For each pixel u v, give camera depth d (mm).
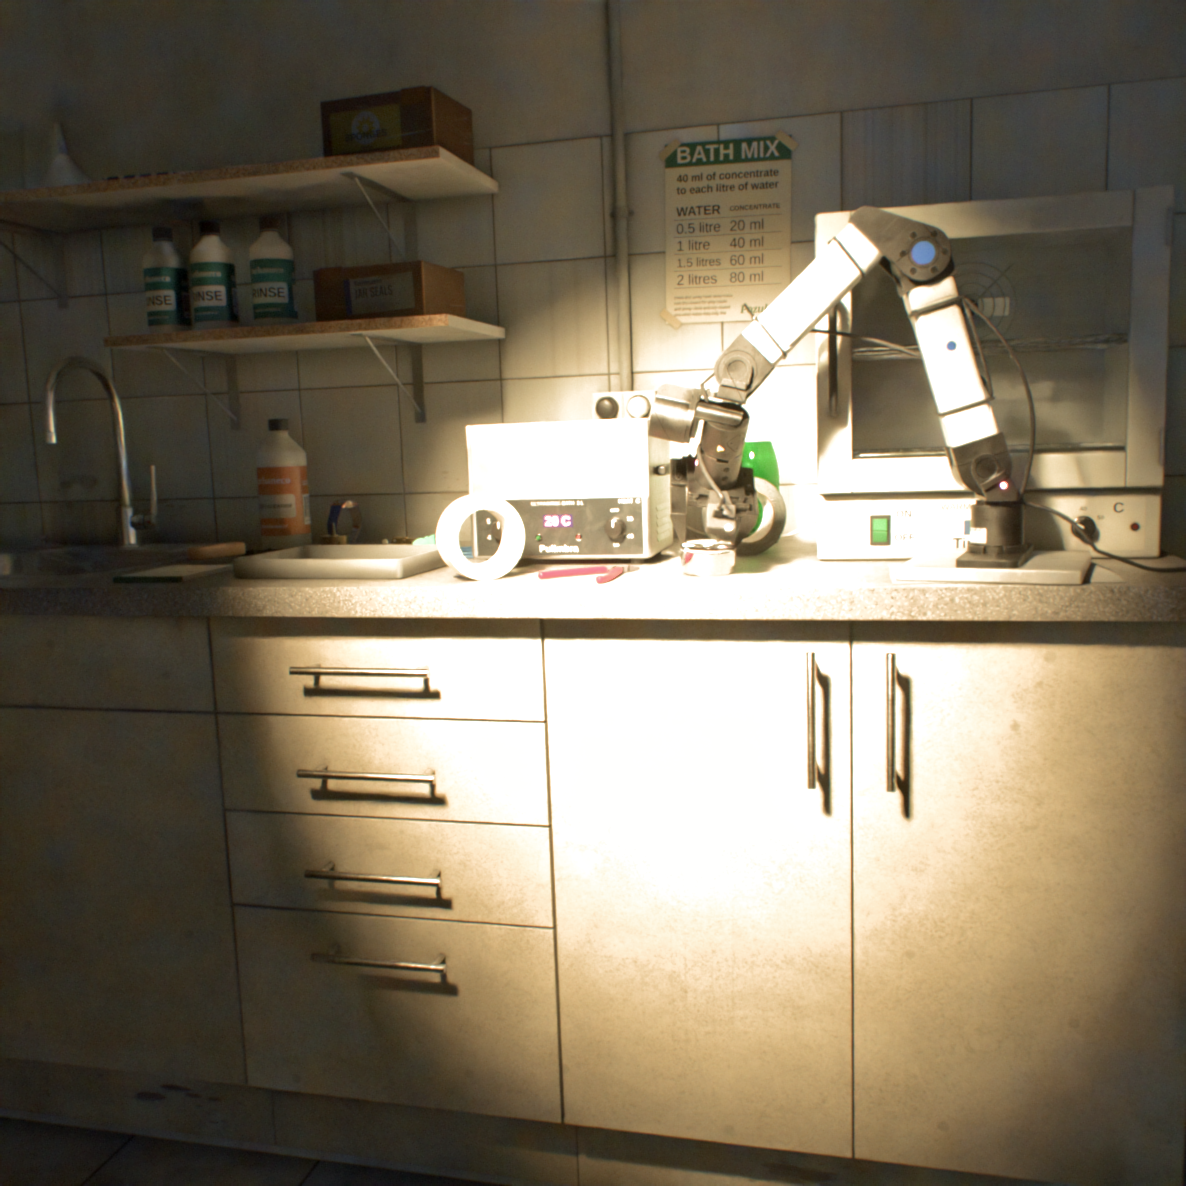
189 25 2111
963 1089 1444
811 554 1697
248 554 1963
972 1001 1425
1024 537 1535
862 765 1416
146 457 2260
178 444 2239
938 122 1819
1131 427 1466
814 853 1447
